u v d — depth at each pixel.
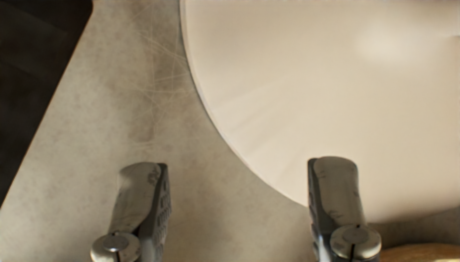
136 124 0.371
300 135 0.381
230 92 0.373
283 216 0.394
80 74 0.362
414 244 0.412
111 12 0.363
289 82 0.376
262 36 0.371
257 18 0.369
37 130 0.360
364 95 0.383
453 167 0.405
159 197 0.286
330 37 0.375
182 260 0.383
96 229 0.371
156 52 0.370
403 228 0.412
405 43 0.375
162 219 0.285
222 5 0.367
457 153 0.404
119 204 0.284
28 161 0.360
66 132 0.363
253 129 0.377
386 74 0.382
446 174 0.405
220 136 0.382
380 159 0.392
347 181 0.288
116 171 0.371
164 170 0.298
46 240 0.365
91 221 0.370
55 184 0.364
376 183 0.395
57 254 0.367
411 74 0.385
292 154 0.383
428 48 0.378
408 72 0.384
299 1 0.371
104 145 0.368
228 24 0.368
